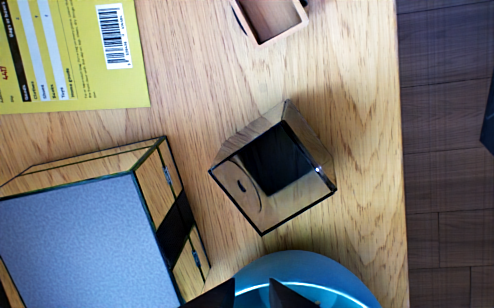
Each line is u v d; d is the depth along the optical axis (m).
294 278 0.361
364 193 0.451
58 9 0.430
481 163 1.180
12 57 0.453
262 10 0.375
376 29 0.397
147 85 0.444
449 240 1.266
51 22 0.435
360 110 0.423
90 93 0.454
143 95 0.447
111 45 0.434
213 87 0.435
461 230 1.251
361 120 0.426
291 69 0.419
